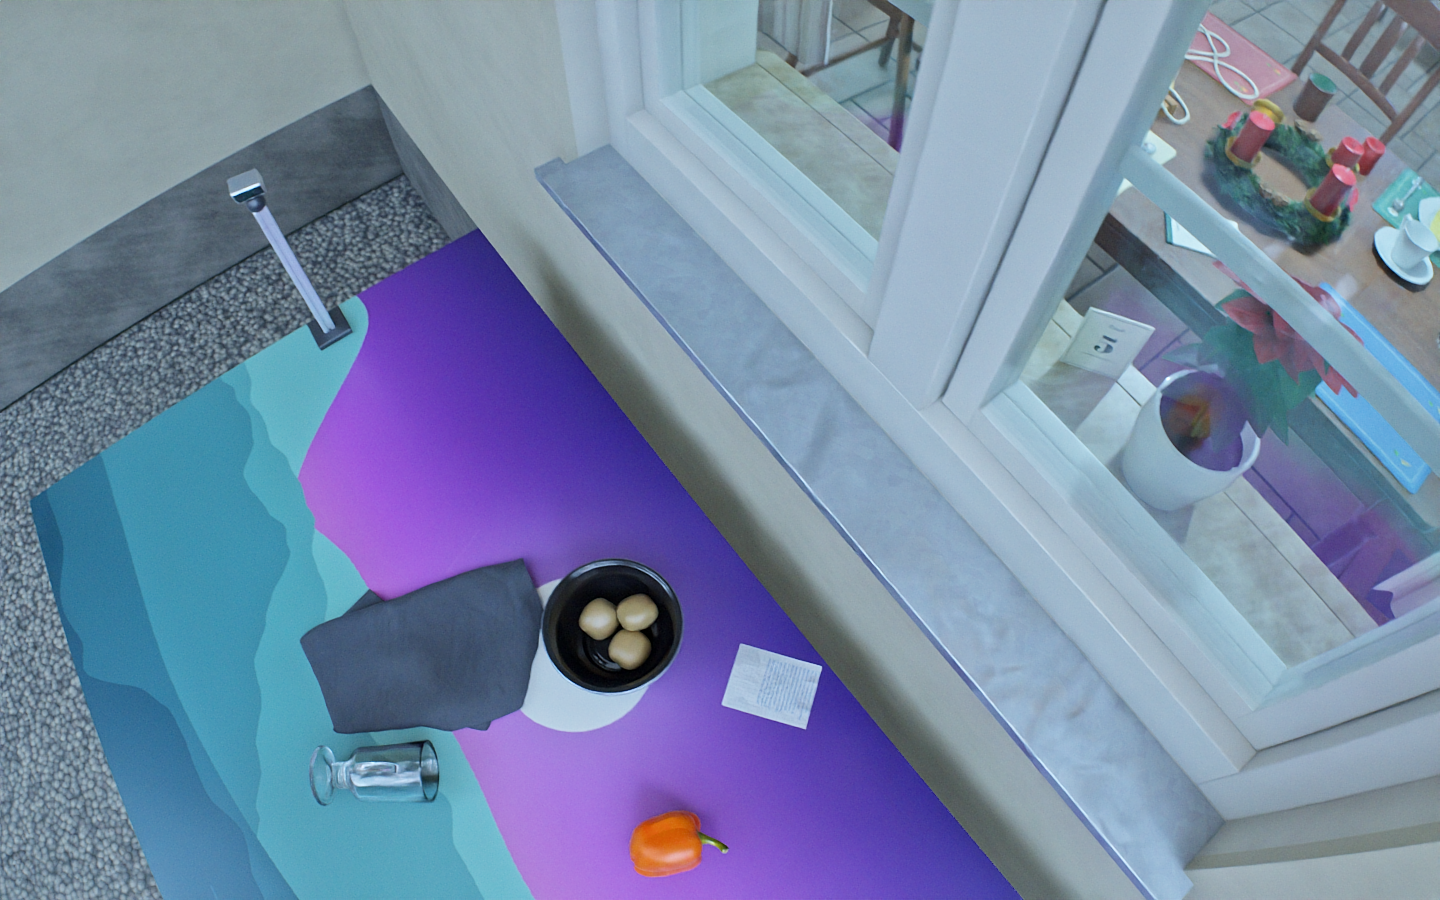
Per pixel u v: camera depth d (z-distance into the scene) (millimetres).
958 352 766
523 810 945
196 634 1033
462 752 976
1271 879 564
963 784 1090
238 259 2275
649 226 1052
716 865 919
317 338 1258
